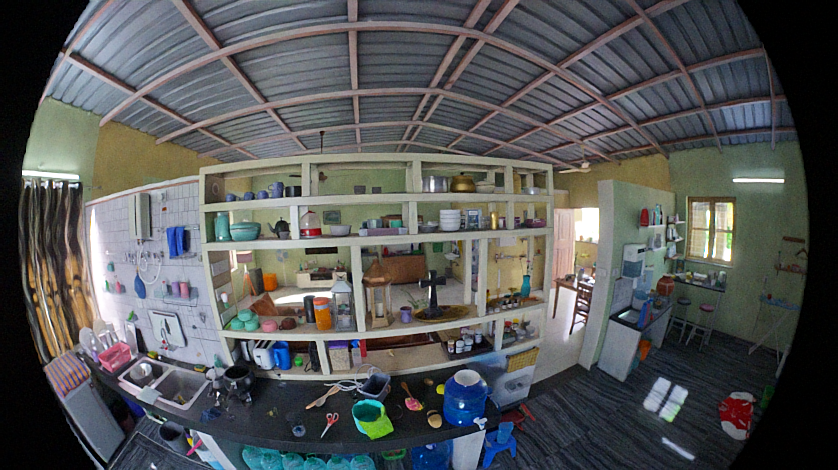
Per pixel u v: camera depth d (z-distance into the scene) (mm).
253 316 1456
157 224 1114
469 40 1836
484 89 2734
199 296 1234
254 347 1384
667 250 2346
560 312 3915
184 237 1170
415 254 6459
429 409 1173
